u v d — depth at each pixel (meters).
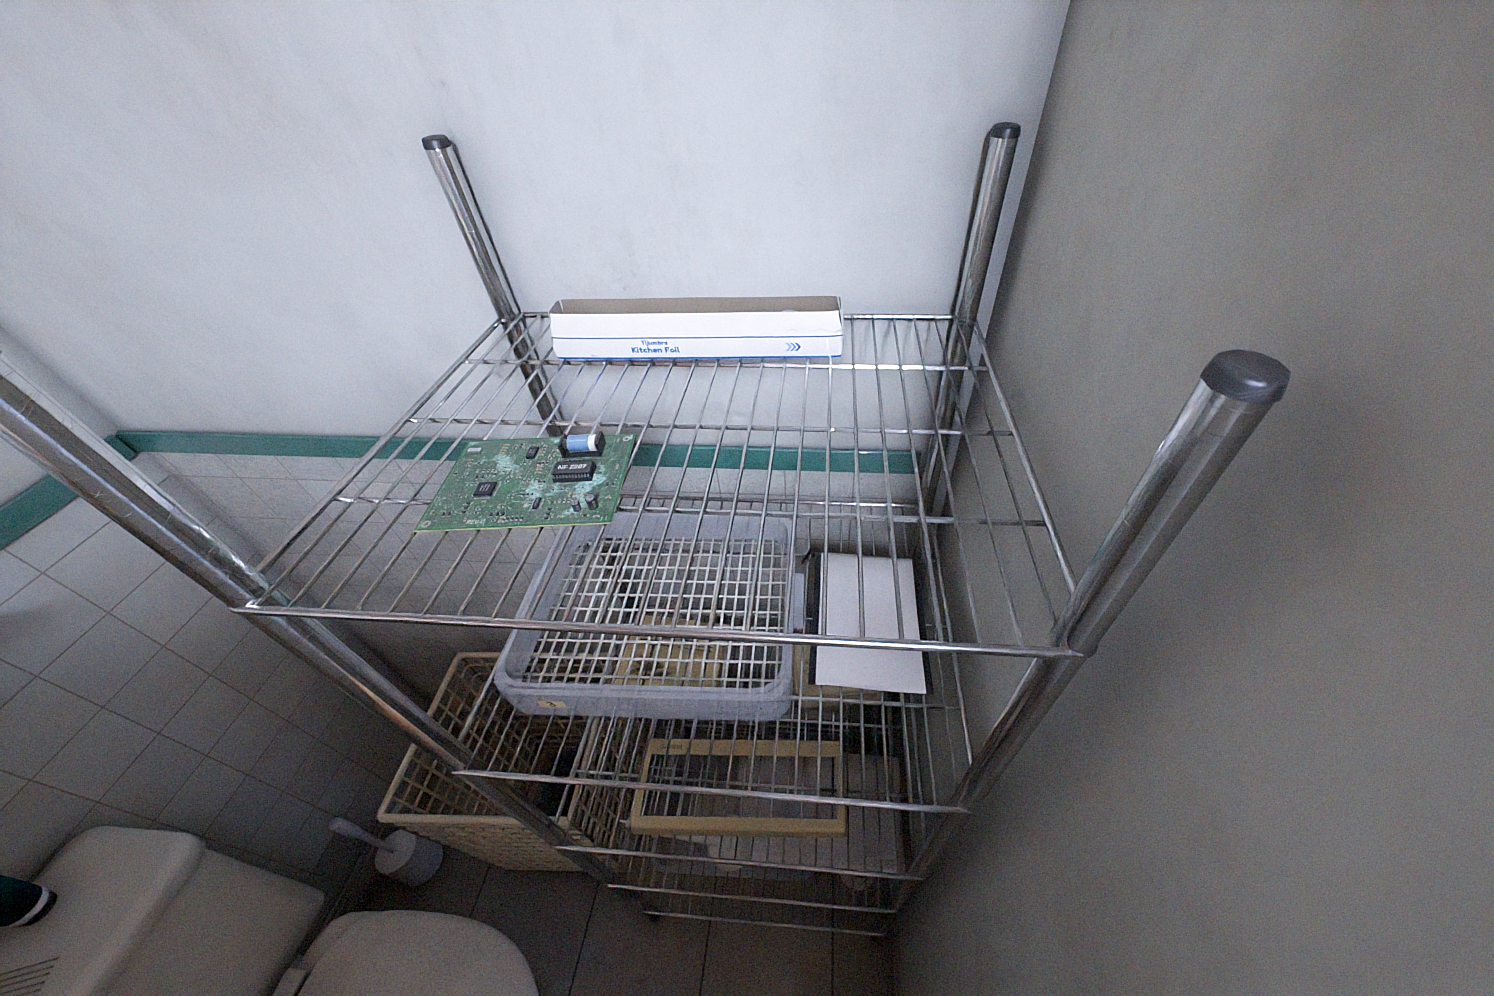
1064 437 0.425
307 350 0.739
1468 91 0.160
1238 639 0.242
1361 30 0.193
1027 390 0.506
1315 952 0.200
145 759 0.926
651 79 0.496
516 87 0.509
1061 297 0.438
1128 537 0.252
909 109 0.497
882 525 0.896
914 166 0.528
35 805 0.797
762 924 1.206
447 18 0.477
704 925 1.316
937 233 0.570
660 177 0.553
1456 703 0.158
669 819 0.808
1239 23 0.252
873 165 0.531
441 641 1.314
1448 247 0.164
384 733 1.435
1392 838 0.175
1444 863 0.160
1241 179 0.248
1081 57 0.414
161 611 0.943
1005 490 0.560
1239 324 0.246
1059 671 0.333
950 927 0.732
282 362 0.757
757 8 0.456
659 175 0.552
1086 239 0.397
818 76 0.485
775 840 1.040
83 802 0.849
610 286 0.640
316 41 0.496
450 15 0.475
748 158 0.535
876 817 1.061
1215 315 0.262
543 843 1.154
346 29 0.488
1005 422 0.566
